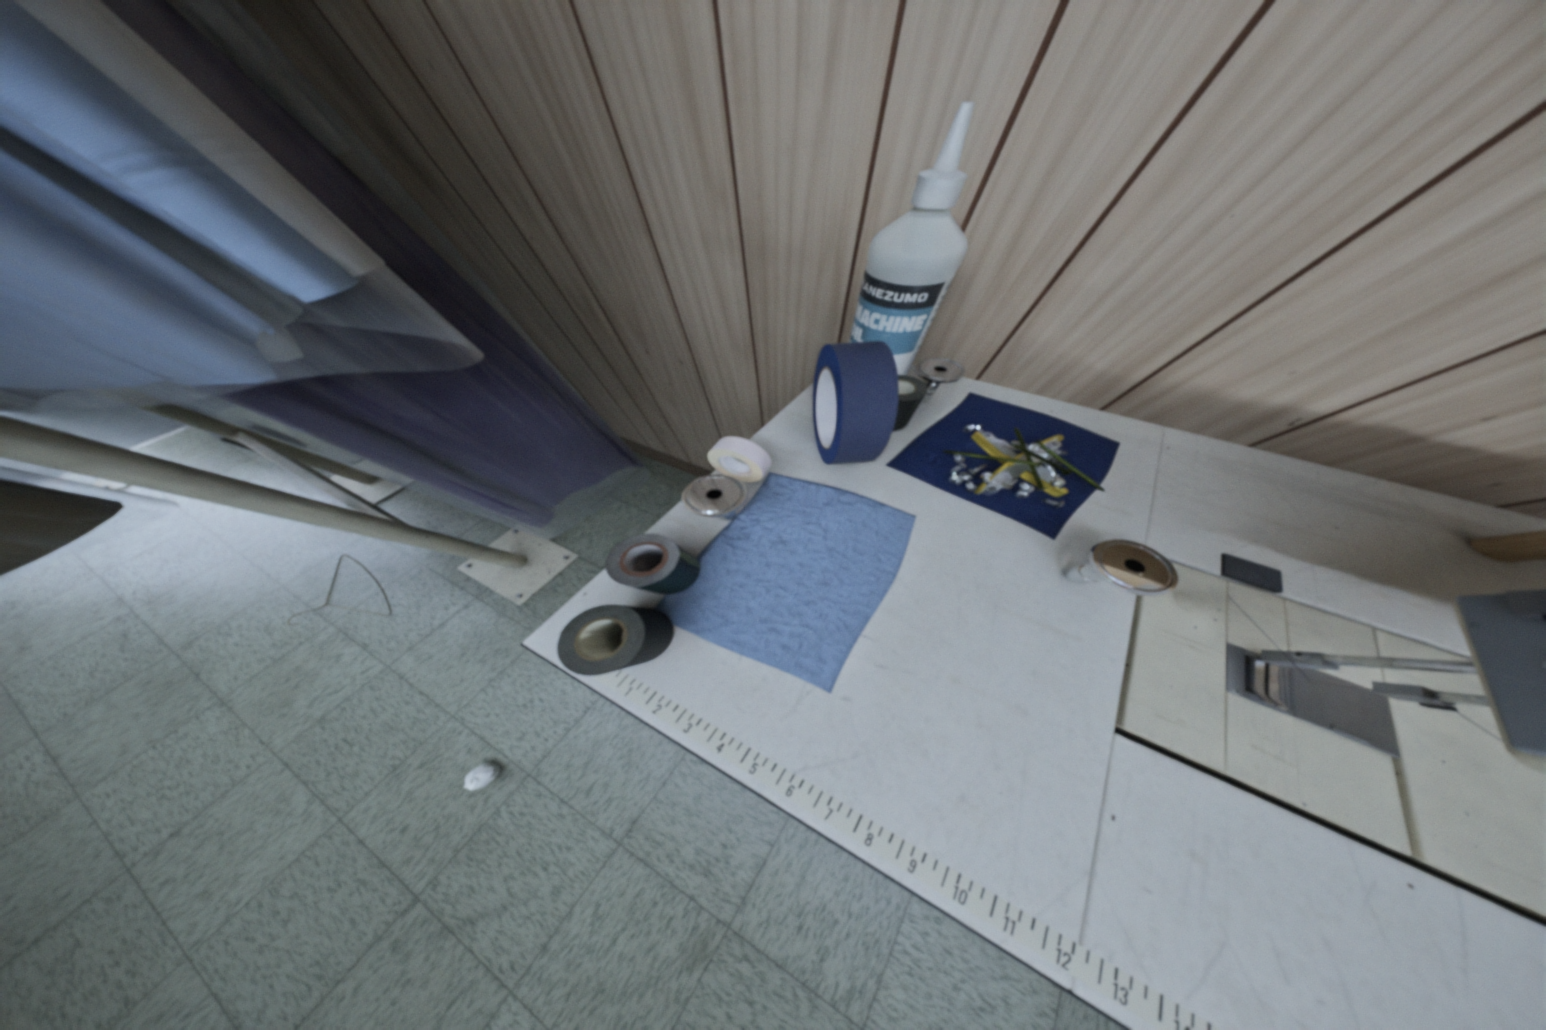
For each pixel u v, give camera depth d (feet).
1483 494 0.927
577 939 1.997
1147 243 0.780
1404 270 0.664
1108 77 0.617
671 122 0.970
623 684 0.655
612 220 1.350
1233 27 0.534
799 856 2.186
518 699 2.704
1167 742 0.597
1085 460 0.968
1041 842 0.527
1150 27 0.561
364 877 2.150
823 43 0.724
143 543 3.547
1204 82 0.585
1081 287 0.903
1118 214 0.760
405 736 2.571
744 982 1.903
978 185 0.815
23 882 2.151
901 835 0.532
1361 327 0.754
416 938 2.005
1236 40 0.543
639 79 0.914
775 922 2.028
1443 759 0.580
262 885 2.134
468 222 1.736
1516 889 0.494
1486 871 0.505
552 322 2.275
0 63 0.378
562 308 2.071
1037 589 0.757
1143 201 0.728
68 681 2.807
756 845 2.216
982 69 0.667
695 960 1.949
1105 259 0.834
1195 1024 0.430
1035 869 0.510
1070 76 0.633
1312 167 0.610
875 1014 1.838
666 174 1.104
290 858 2.201
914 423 1.065
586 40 0.889
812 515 0.871
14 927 2.044
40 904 2.096
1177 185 0.690
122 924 2.047
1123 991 0.445
